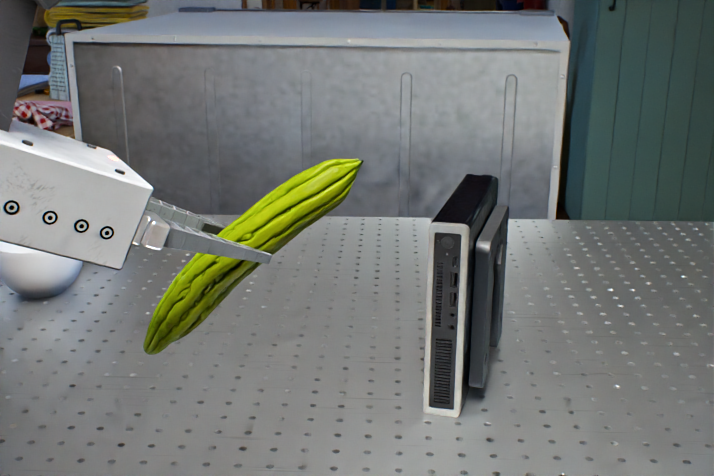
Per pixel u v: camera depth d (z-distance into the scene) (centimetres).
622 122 362.9
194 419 77.4
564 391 82.1
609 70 356.6
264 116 166.7
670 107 359.9
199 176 173.0
